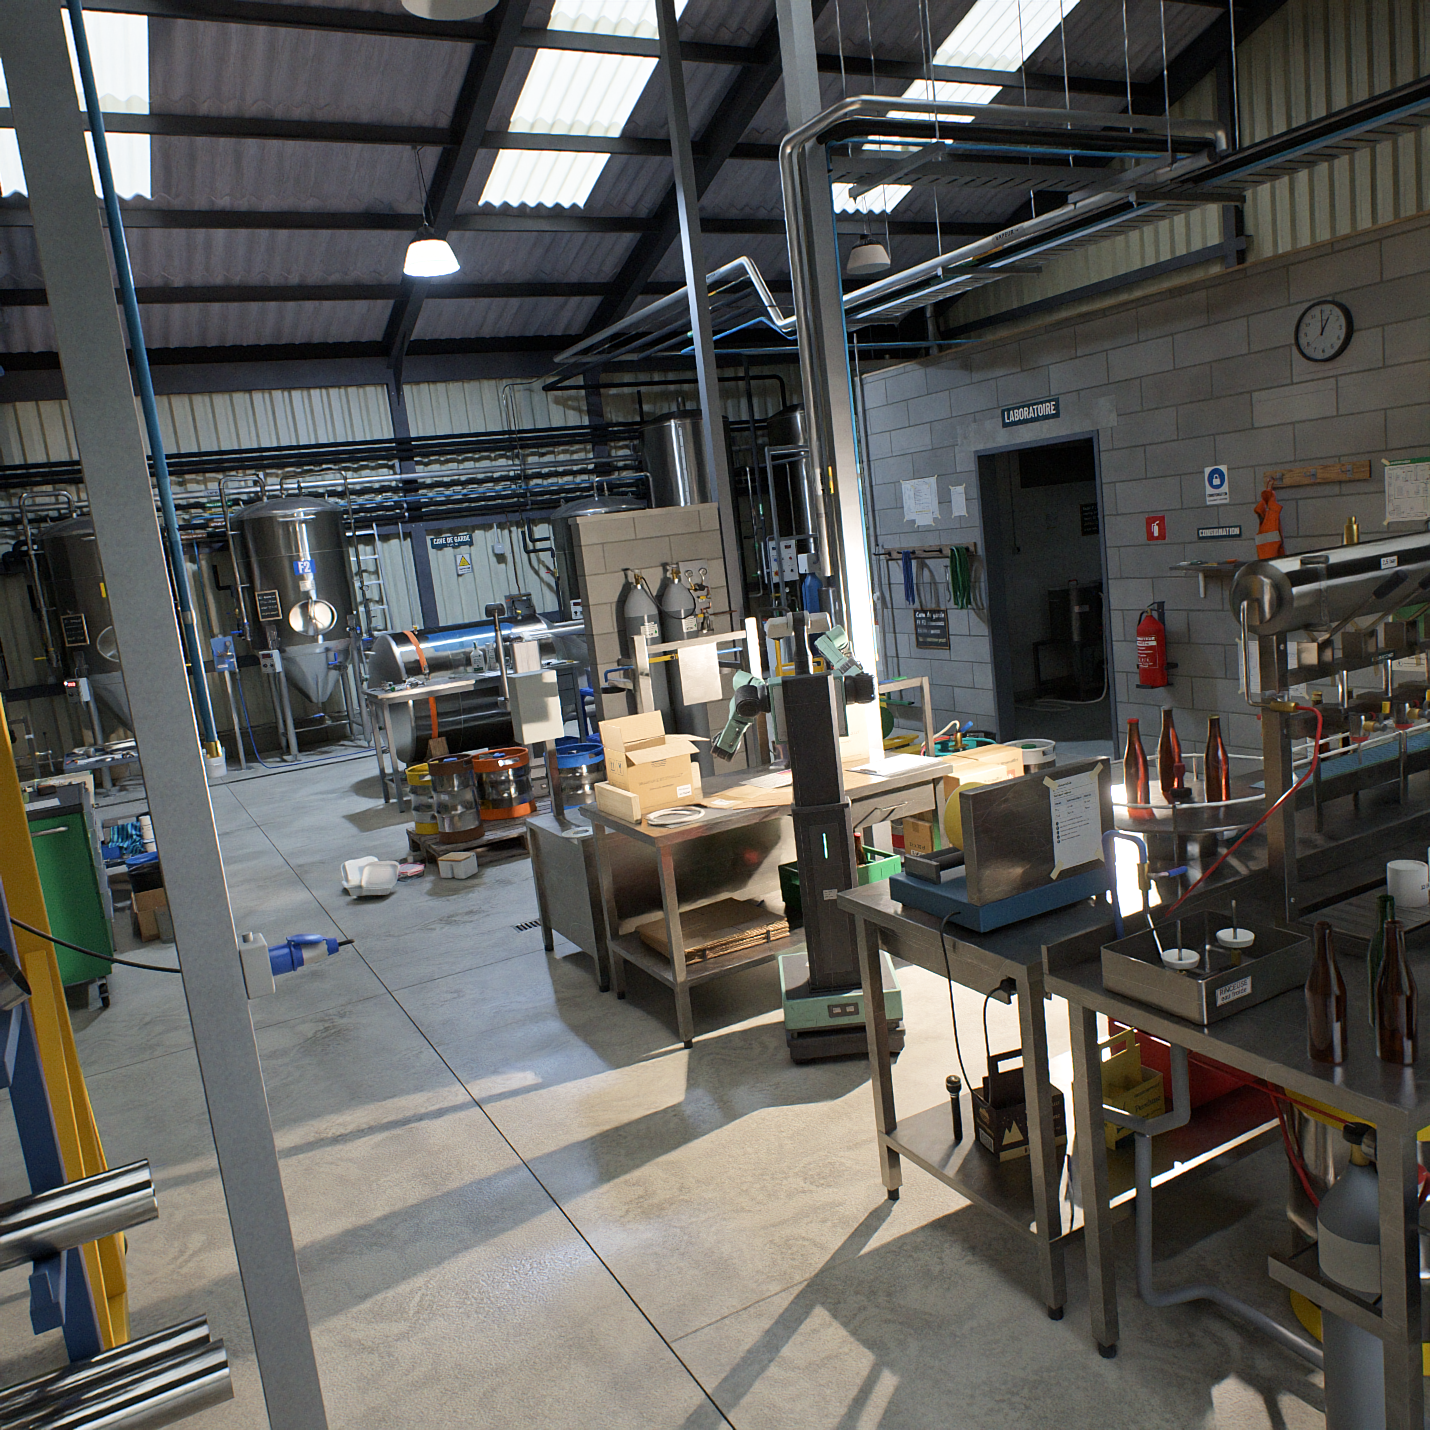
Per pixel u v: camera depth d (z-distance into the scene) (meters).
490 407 13.815
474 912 6.151
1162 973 2.139
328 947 2.281
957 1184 2.849
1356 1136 2.026
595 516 7.902
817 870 3.908
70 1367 2.043
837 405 5.034
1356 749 3.354
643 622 7.849
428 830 7.383
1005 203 13.832
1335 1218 2.047
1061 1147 2.944
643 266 12.421
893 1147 3.079
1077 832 2.723
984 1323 2.642
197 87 8.838
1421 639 2.561
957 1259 2.876
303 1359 2.291
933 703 9.401
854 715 4.885
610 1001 4.745
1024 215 13.960
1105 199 6.022
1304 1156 2.433
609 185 11.401
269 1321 2.255
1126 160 12.756
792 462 14.641
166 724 2.084
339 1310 2.963
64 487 11.858
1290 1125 2.480
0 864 2.613
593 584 7.936
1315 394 6.126
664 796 4.436
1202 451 6.789
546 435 13.924
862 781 4.506
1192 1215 2.938
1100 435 7.427
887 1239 2.987
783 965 4.246
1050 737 8.788
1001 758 5.490
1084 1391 2.409
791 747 3.870
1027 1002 2.503
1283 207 11.244
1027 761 6.155
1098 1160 2.417
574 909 5.030
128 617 2.042
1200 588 6.951
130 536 2.033
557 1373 2.644
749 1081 3.923
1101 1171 2.424
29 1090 2.032
